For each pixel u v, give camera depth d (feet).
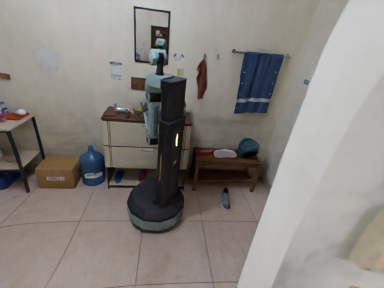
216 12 6.910
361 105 1.329
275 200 2.163
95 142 8.669
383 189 1.666
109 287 5.455
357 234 1.894
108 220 7.156
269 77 7.709
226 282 5.822
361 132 1.420
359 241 1.912
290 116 8.022
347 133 1.415
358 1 1.470
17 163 7.320
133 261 6.042
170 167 6.215
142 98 7.989
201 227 7.294
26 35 6.839
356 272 2.120
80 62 7.247
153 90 5.556
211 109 8.433
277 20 7.184
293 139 1.924
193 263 6.168
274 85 7.875
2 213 7.168
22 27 6.757
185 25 7.000
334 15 6.475
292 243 1.913
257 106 8.257
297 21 7.262
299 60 7.706
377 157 1.525
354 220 1.816
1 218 7.019
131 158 7.820
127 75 7.564
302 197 1.769
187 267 6.050
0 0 6.532
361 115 1.361
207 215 7.786
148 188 7.444
